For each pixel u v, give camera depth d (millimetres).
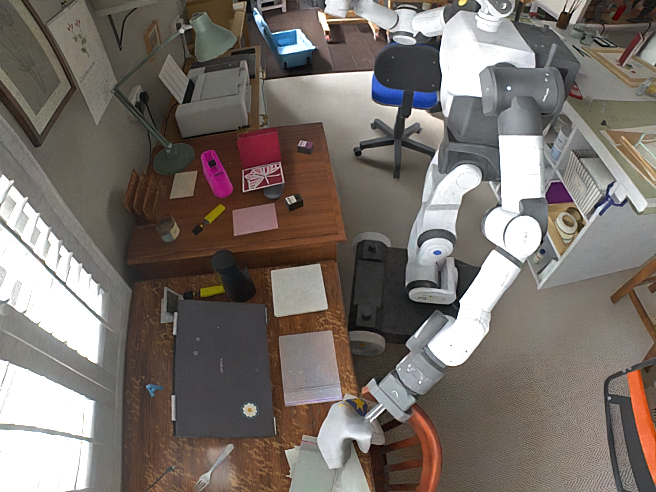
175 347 908
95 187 997
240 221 1170
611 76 1605
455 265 1797
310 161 1326
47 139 733
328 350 1014
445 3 3183
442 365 728
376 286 1716
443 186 1057
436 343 719
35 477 524
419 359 731
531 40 686
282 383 961
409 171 2410
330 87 3011
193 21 904
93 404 745
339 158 2487
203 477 803
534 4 2615
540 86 568
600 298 1832
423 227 1269
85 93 907
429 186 1233
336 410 866
